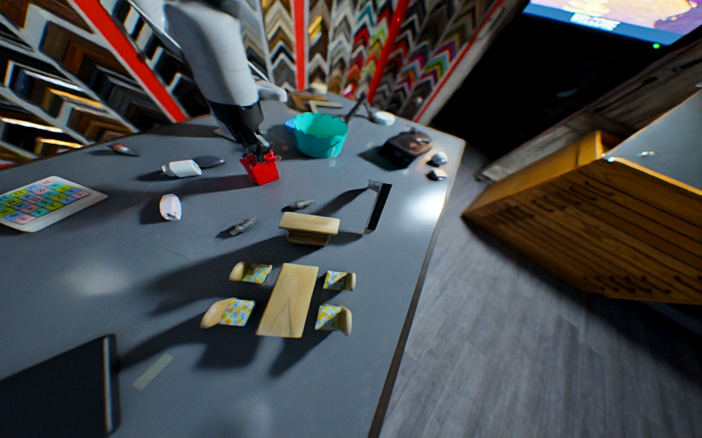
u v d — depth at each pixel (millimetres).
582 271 1267
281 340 295
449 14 1465
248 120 281
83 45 835
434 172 669
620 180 869
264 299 327
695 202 767
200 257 353
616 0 937
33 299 272
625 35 979
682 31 882
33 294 275
